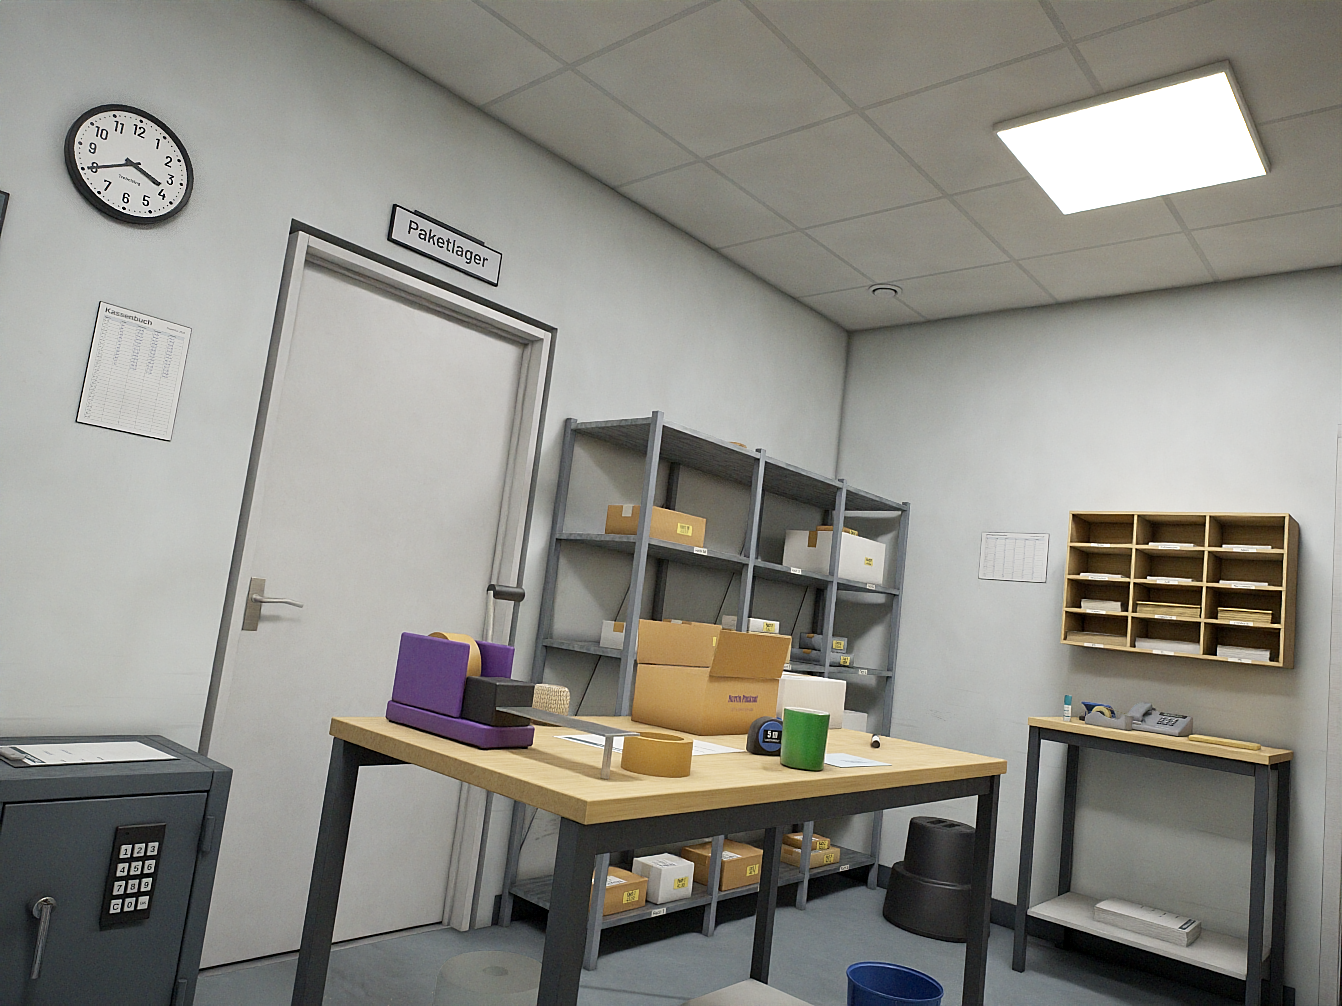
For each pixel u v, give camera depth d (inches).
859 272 158.39
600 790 45.69
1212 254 136.09
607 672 138.48
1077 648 149.91
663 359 147.12
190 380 93.66
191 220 93.57
